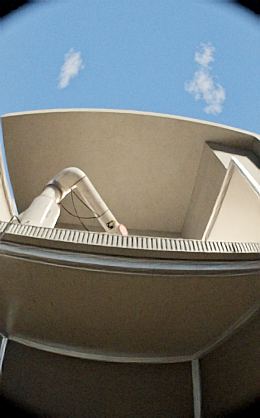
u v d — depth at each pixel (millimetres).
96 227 2799
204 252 532
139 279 631
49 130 2043
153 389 1235
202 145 2122
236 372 883
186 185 2425
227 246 554
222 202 1419
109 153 2214
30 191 2509
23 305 822
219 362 1139
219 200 1417
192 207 2426
